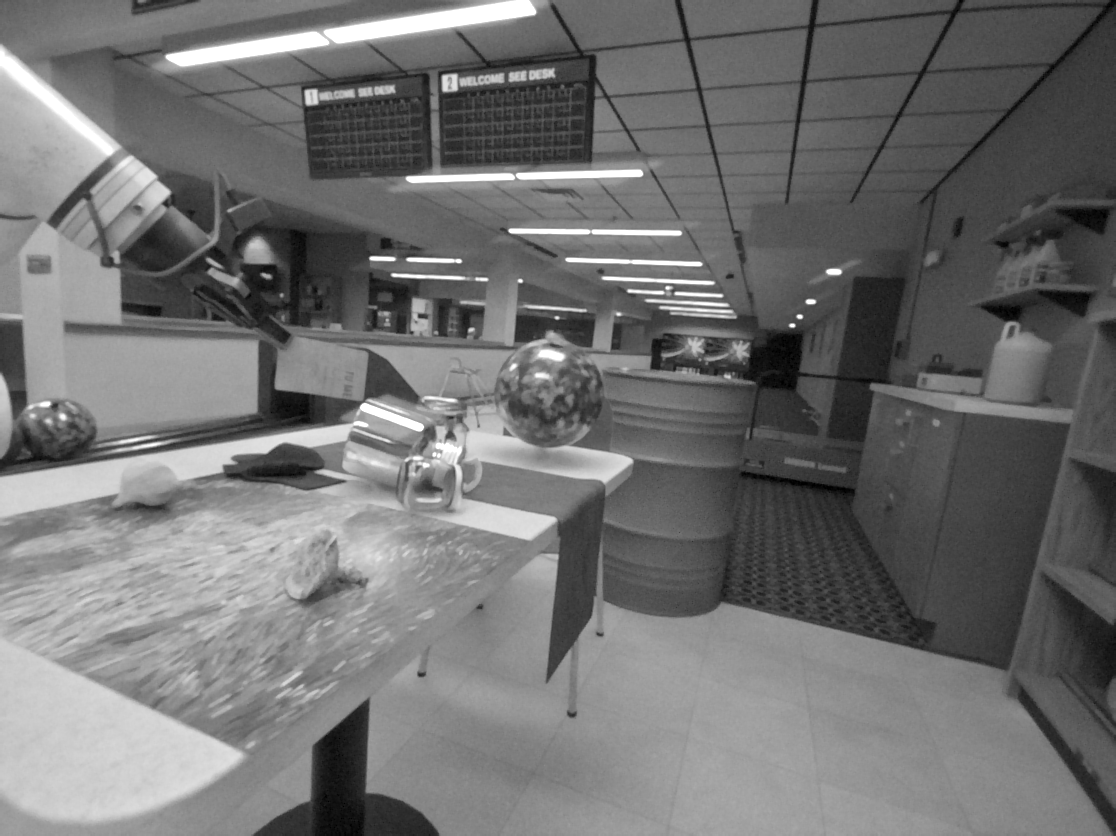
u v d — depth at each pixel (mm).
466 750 1334
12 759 285
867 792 1307
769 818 1209
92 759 290
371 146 3840
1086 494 1621
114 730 311
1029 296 2578
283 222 10424
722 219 6936
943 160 4393
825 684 1738
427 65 3590
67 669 359
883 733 1525
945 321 4235
